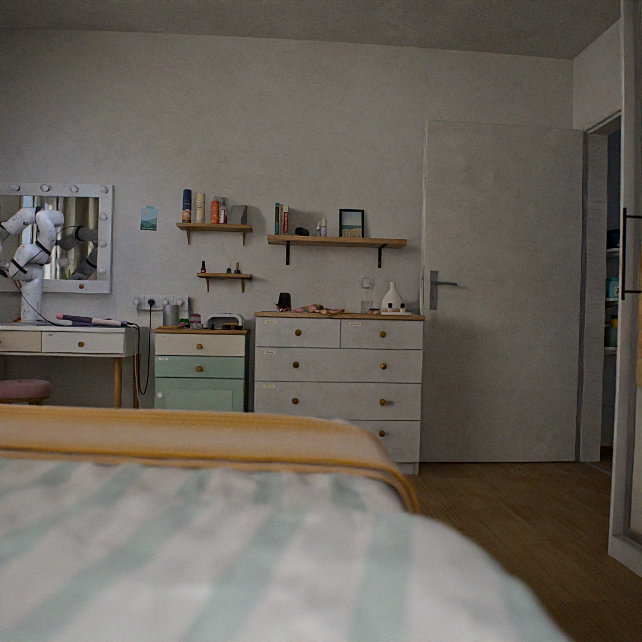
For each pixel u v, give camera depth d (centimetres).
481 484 275.5
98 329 269.5
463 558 52.0
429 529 56.9
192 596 41.4
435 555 50.9
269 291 325.9
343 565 46.9
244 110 323.3
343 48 327.1
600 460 327.2
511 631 37.3
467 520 224.5
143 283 320.5
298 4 287.2
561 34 307.8
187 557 49.0
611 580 171.2
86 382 318.9
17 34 313.0
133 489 79.4
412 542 53.2
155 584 41.9
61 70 315.3
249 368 325.6
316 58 326.0
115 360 275.1
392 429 287.0
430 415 314.7
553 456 320.4
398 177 330.5
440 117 331.9
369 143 329.0
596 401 323.9
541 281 318.4
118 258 319.2
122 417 119.2
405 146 330.6
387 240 310.3
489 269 316.0
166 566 46.5
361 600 41.4
